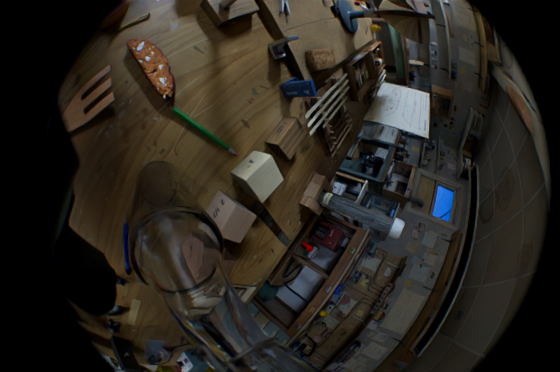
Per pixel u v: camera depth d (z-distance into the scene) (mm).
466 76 842
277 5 157
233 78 201
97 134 76
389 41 1310
